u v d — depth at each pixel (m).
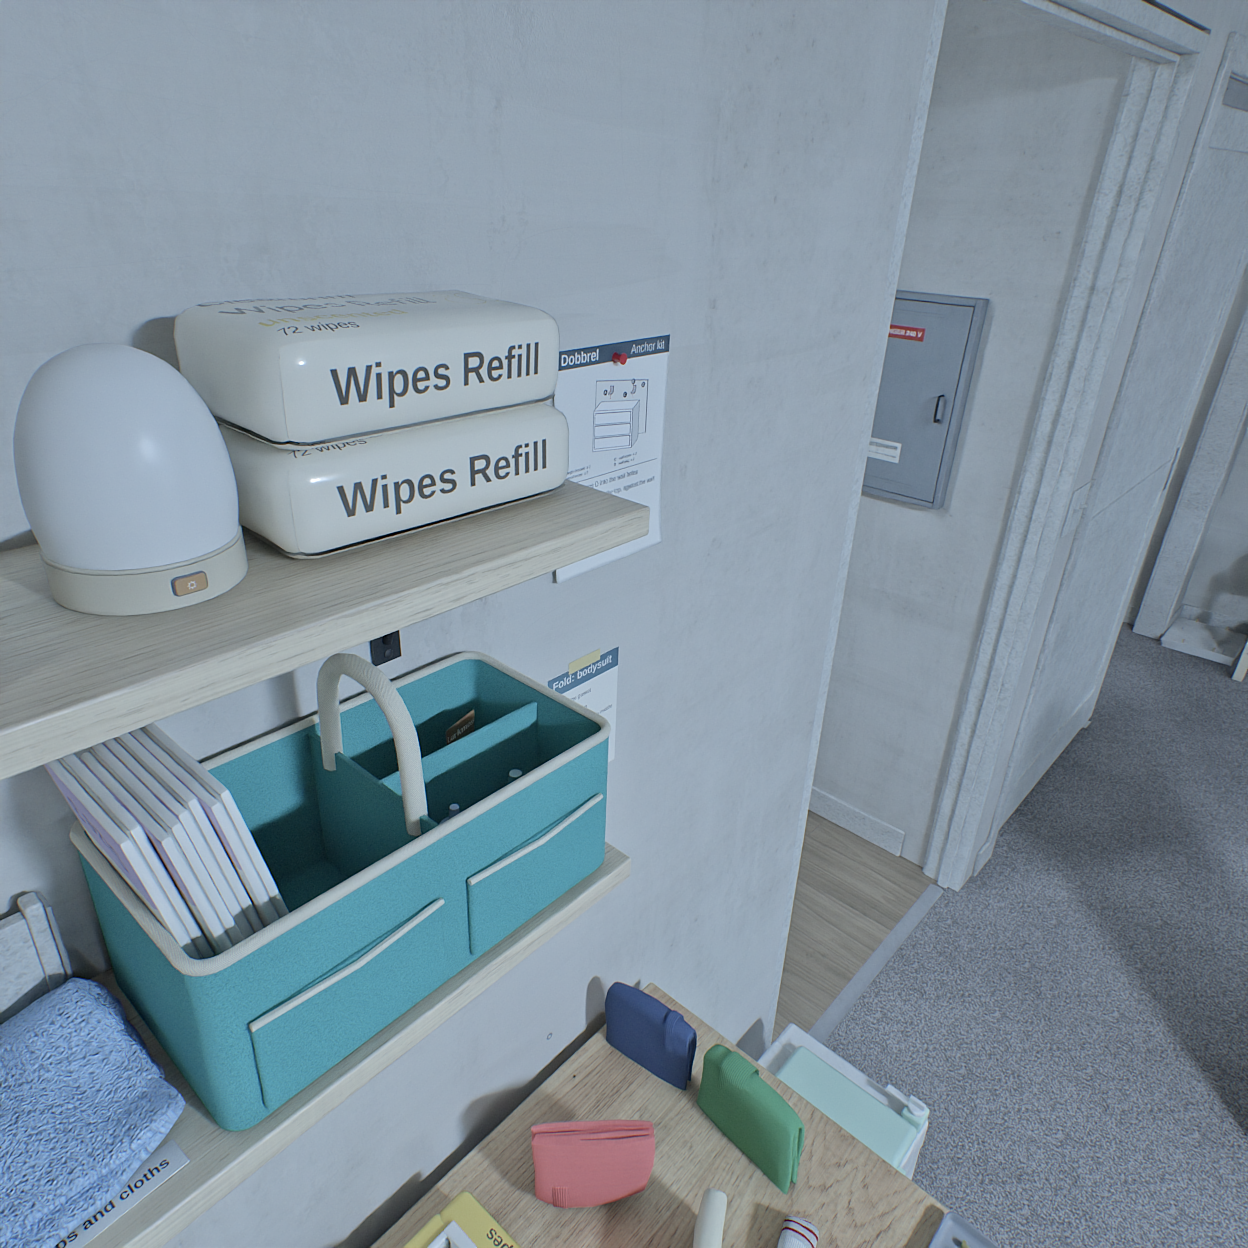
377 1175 0.876
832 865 2.634
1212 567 4.094
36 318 0.435
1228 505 3.979
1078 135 1.821
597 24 0.625
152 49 0.436
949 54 1.932
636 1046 1.038
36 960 0.520
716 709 1.092
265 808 0.609
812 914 2.455
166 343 0.481
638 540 0.849
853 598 2.511
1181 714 3.486
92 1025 0.495
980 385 2.096
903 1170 1.291
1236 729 3.405
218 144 0.470
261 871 0.473
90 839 0.521
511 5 0.571
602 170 0.671
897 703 2.522
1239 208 2.412
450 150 0.571
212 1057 0.454
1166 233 1.891
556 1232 0.884
